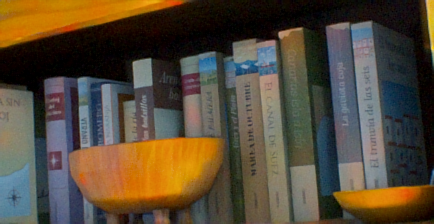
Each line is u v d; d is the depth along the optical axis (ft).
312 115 2.269
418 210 1.736
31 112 3.067
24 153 3.007
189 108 2.554
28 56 3.756
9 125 2.960
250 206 2.338
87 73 3.978
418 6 3.016
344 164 2.205
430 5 1.591
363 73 2.177
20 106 3.021
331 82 2.249
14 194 2.936
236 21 3.314
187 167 2.112
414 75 2.451
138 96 2.594
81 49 3.677
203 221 2.490
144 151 2.103
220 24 3.350
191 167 2.112
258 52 2.349
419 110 2.448
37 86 4.178
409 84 2.396
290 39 2.307
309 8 3.170
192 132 2.539
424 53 2.989
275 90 2.305
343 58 2.230
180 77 2.714
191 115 2.546
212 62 2.470
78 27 2.260
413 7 3.027
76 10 2.212
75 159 2.286
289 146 2.286
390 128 2.197
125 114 2.699
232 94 2.457
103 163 2.165
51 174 2.841
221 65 2.492
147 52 3.765
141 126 2.577
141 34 3.441
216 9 3.080
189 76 2.561
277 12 3.202
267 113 2.313
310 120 2.255
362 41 2.185
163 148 2.094
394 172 2.178
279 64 2.329
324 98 2.358
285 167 2.274
